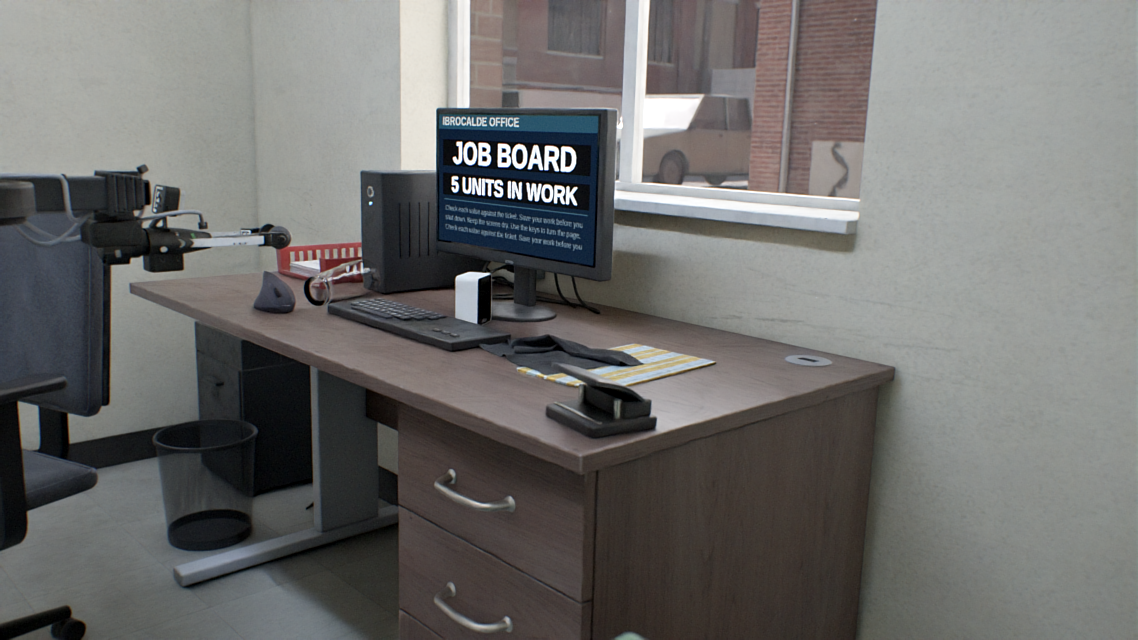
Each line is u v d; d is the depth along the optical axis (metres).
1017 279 1.430
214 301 1.979
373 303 1.887
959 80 1.461
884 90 1.552
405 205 2.106
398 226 2.102
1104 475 1.373
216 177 3.181
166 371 3.174
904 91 1.527
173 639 2.077
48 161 2.836
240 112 3.200
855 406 1.531
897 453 1.608
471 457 1.296
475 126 1.944
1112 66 1.307
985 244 1.460
